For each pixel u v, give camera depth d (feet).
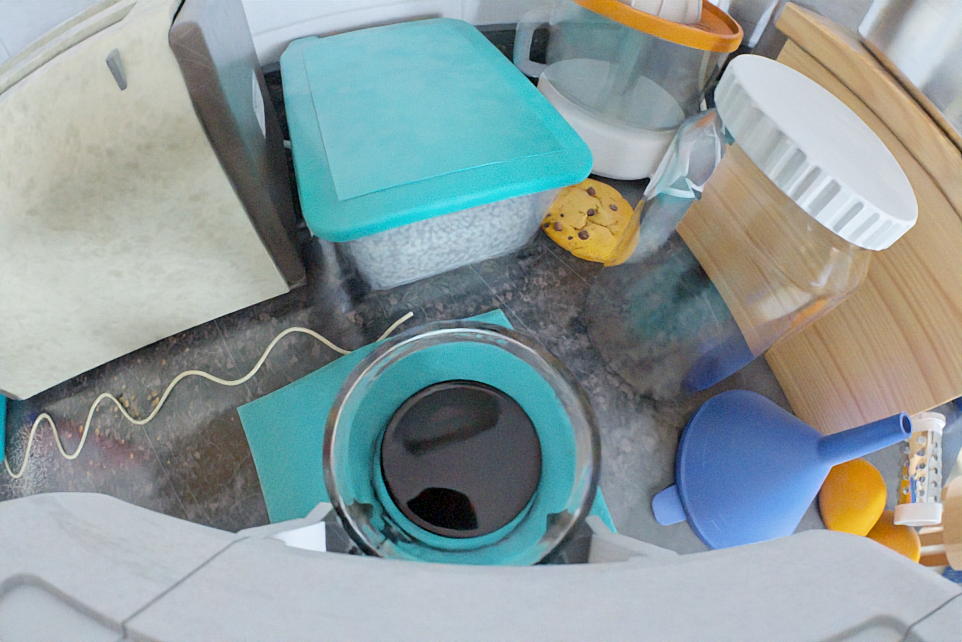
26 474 0.572
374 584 0.195
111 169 0.387
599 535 0.330
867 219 0.291
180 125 0.400
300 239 0.816
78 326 0.567
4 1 0.307
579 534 0.336
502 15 1.065
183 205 0.504
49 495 0.177
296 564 0.202
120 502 0.222
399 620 0.165
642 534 0.670
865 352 0.574
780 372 0.813
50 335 0.537
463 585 0.202
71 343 0.587
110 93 0.327
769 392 0.815
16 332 0.474
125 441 0.658
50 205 0.362
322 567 0.204
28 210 0.341
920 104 0.347
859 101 0.427
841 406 0.653
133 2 0.346
